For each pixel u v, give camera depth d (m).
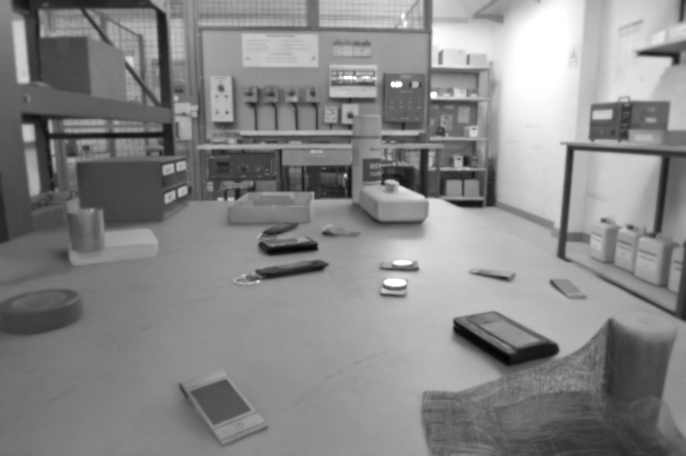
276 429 0.260
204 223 0.865
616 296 0.473
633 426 0.251
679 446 0.234
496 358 0.340
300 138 4.038
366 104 4.027
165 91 2.005
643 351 0.241
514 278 0.535
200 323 0.407
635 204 3.517
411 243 0.708
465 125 6.400
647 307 0.441
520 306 0.448
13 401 0.282
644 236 2.715
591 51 3.932
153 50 5.988
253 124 3.991
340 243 0.708
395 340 0.375
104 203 0.875
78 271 0.559
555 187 4.719
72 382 0.306
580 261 3.043
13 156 0.921
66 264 0.589
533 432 0.246
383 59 3.965
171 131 2.034
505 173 5.958
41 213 1.527
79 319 0.413
